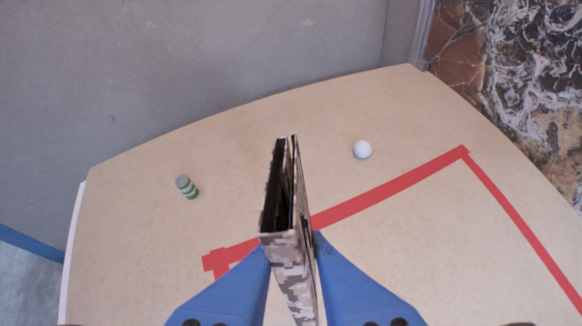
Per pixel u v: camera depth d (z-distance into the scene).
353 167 0.493
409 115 0.582
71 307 0.322
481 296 0.288
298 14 0.718
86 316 0.313
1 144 0.505
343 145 0.535
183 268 0.384
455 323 0.273
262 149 0.551
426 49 0.688
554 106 0.337
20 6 0.311
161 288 0.359
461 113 0.575
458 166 0.463
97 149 0.763
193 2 0.557
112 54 0.552
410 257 0.359
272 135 0.577
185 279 0.371
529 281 0.277
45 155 0.644
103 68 0.567
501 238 0.343
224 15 0.629
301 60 0.877
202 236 0.425
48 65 0.456
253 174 0.508
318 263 0.092
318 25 0.778
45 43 0.411
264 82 0.894
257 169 0.515
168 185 0.511
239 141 0.576
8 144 0.522
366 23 0.832
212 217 0.450
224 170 0.523
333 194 0.458
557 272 0.269
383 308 0.050
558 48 0.283
